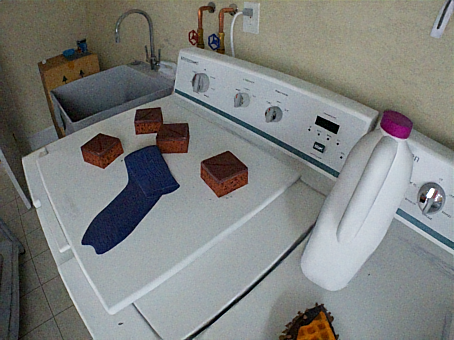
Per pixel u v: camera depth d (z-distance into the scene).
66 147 0.652
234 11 0.869
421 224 0.452
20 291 1.148
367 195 0.262
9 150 1.624
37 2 1.660
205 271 0.415
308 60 0.764
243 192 0.533
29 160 0.638
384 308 0.341
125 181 0.552
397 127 0.265
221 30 0.885
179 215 0.483
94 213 0.477
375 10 0.531
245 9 0.802
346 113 0.537
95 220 0.454
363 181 0.267
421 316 0.322
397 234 0.461
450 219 0.403
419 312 0.327
